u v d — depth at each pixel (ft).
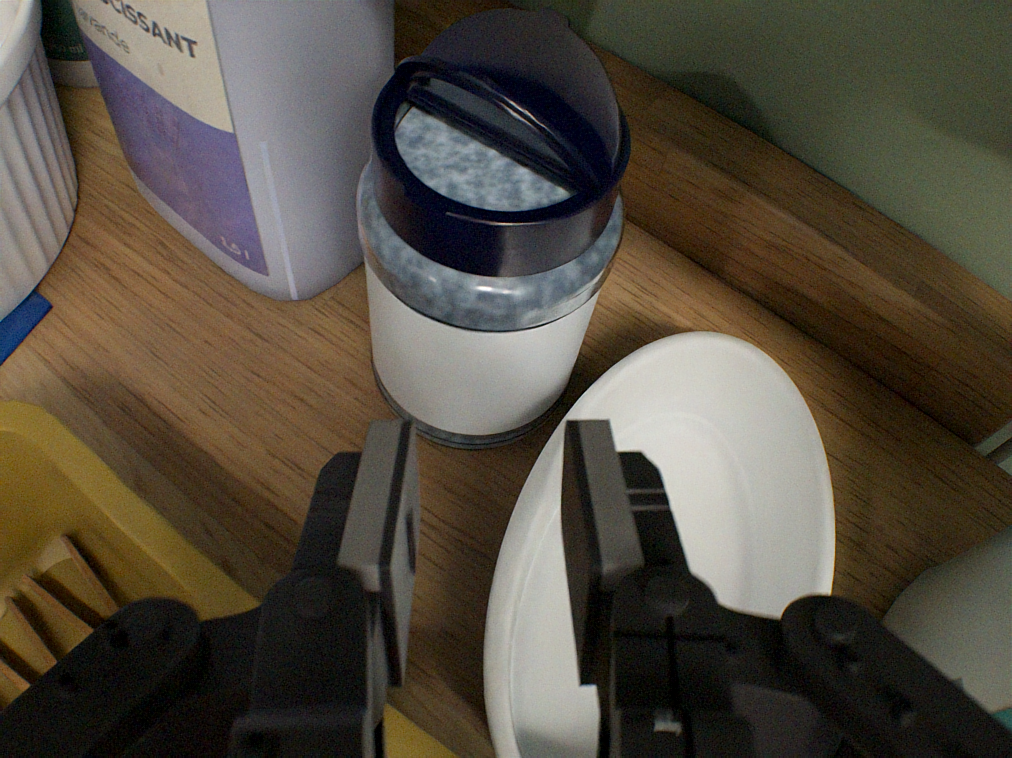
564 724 0.816
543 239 0.635
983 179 0.906
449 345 0.752
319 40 0.722
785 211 0.995
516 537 0.756
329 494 0.379
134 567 0.831
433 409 0.879
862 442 1.036
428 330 0.743
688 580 0.303
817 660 0.265
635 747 0.217
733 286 1.144
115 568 0.843
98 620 0.816
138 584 0.837
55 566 0.837
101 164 1.129
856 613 0.284
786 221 0.998
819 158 1.047
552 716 0.819
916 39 0.834
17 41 0.777
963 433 1.055
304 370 1.003
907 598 0.883
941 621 0.732
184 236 1.065
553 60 0.636
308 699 0.250
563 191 0.678
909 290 0.958
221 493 0.916
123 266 1.048
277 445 0.952
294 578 0.301
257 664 0.262
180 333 1.009
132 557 0.770
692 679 0.260
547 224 0.619
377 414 0.985
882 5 0.831
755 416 0.921
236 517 0.905
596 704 0.829
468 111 0.642
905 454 1.034
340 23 0.729
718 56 1.027
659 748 0.217
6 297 0.958
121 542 0.740
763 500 0.919
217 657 0.284
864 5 0.845
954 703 0.243
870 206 1.019
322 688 0.254
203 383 0.979
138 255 1.059
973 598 0.699
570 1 1.099
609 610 0.312
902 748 0.229
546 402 0.915
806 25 0.913
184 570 0.646
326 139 0.835
